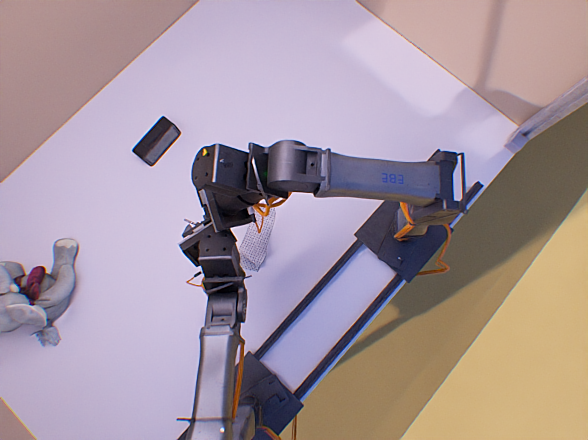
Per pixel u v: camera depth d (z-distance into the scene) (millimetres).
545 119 937
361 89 1089
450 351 1662
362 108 1077
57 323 977
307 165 508
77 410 936
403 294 1712
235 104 1086
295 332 963
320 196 531
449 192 524
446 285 1717
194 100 1090
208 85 1099
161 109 1086
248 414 737
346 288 982
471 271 1727
